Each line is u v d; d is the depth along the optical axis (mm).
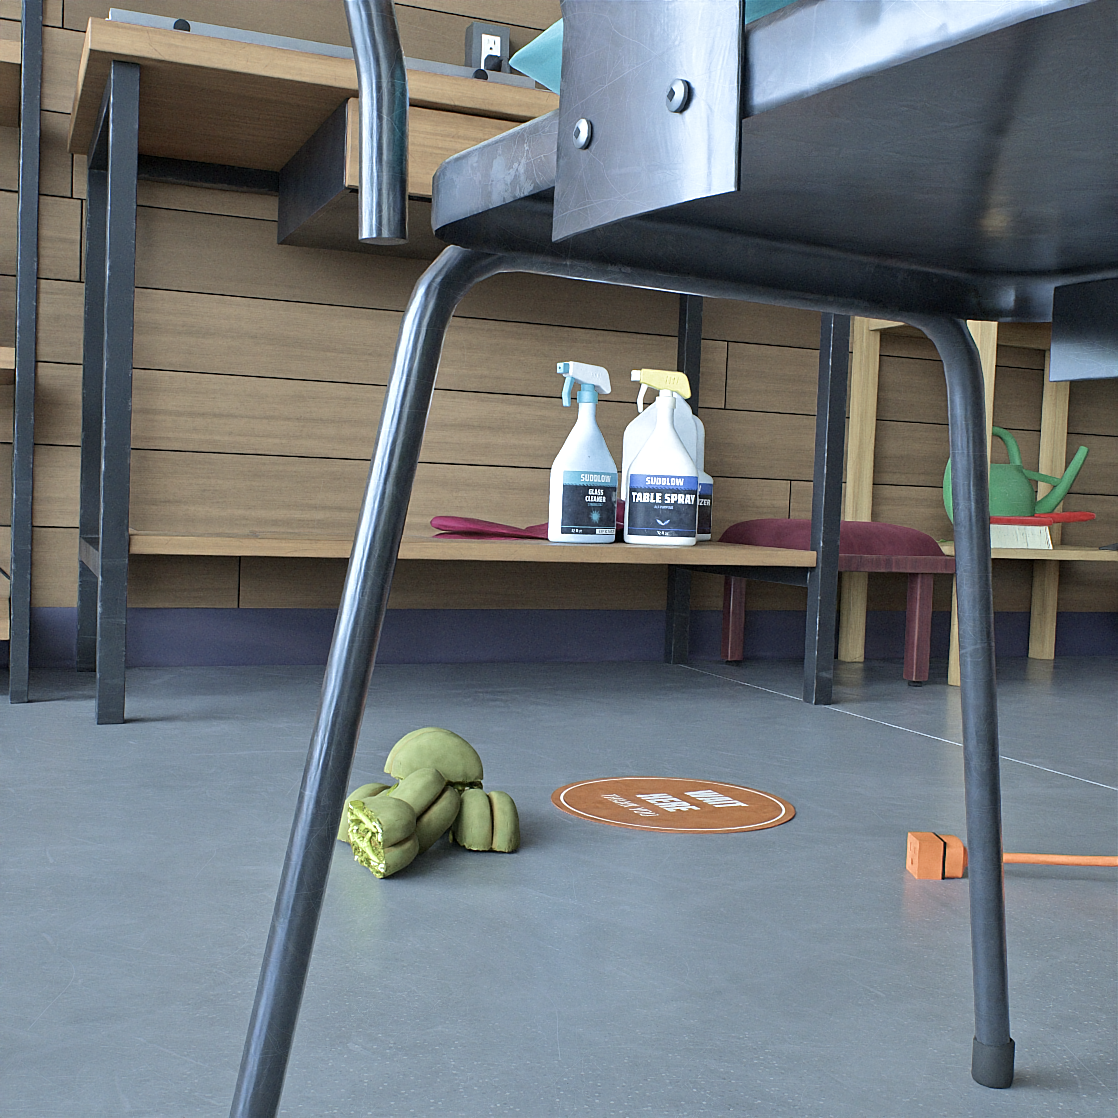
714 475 2744
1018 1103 745
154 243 2304
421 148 1881
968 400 703
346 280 2434
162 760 1563
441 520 2267
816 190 504
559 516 2112
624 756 1697
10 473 2239
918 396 2923
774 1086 754
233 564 2387
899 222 556
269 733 1758
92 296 2210
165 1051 769
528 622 2606
